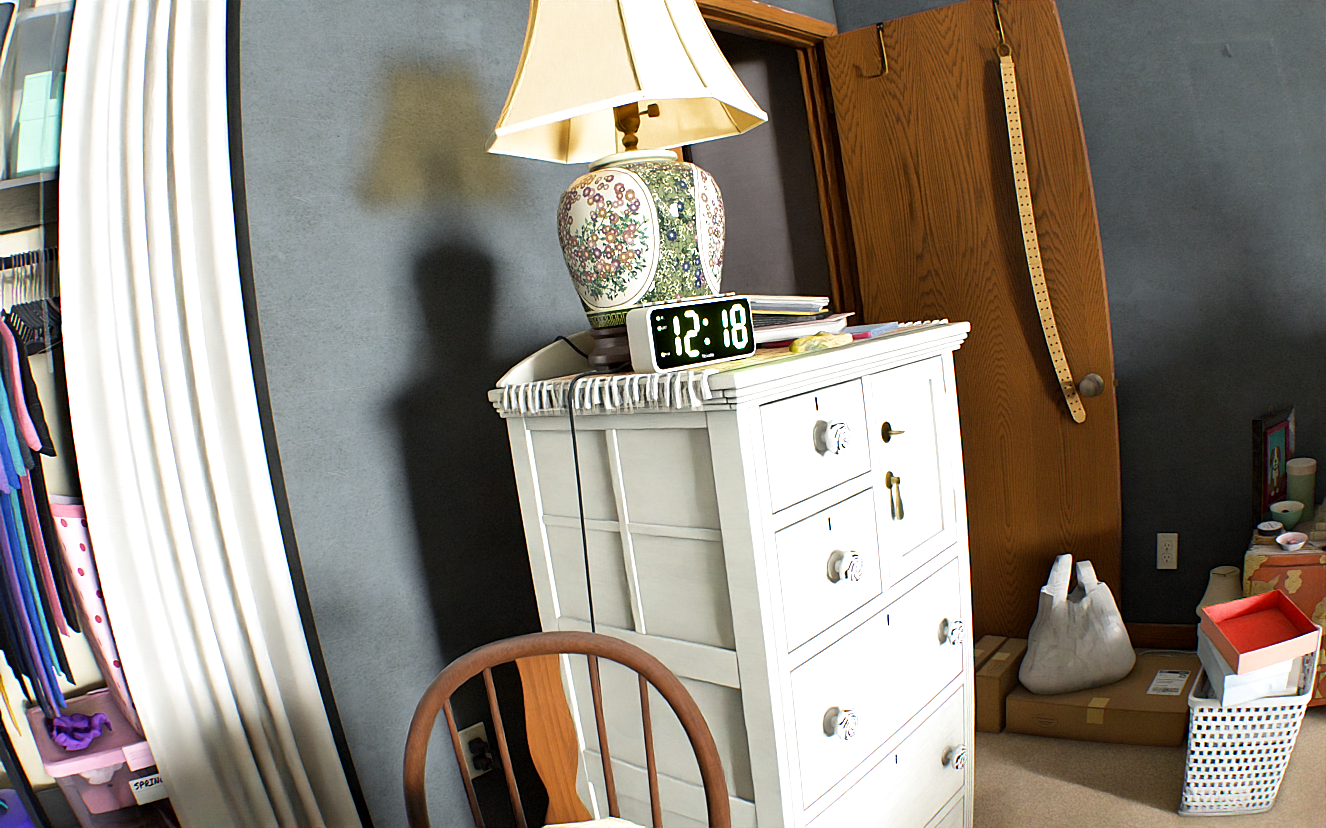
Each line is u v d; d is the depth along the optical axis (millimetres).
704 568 1081
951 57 2498
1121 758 1893
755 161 3204
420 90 1698
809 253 3122
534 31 1163
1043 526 2563
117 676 1327
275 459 1490
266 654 1408
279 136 1473
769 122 3133
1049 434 2510
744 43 3138
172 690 1268
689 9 1218
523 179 1892
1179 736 1839
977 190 2533
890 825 1255
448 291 1748
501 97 1849
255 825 1405
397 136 1660
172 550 1338
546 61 1147
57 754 1201
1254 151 2025
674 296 1189
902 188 2696
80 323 1233
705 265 1205
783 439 1061
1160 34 2144
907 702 1284
